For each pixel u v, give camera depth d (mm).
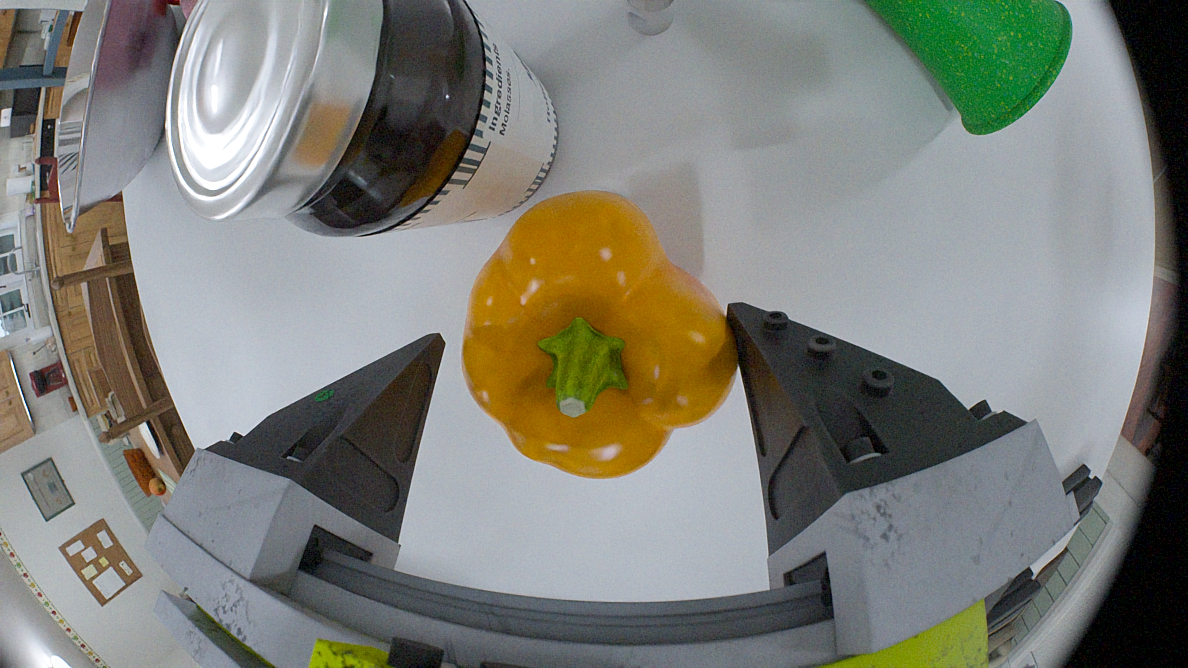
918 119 97
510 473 197
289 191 52
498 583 230
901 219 111
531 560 213
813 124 116
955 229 100
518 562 217
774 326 71
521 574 220
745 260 138
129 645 979
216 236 233
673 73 128
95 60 104
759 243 135
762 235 134
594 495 185
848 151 113
